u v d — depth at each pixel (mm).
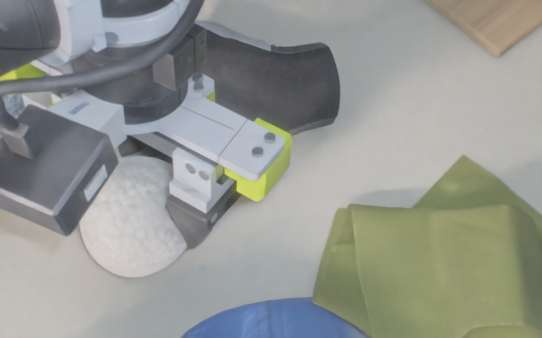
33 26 229
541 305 380
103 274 422
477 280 371
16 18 223
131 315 408
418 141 458
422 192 440
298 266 419
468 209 396
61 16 233
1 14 219
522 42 494
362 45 499
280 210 438
